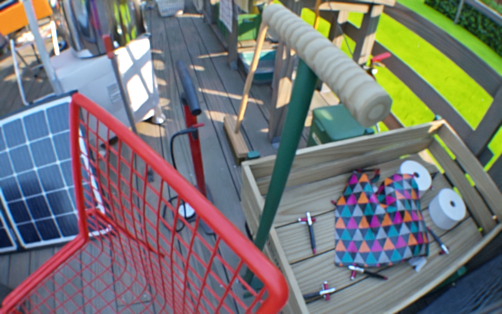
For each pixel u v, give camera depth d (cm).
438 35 82.0
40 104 81.7
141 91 129.8
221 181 127.5
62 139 88.7
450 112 88.7
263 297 93.9
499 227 56.0
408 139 86.0
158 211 33.9
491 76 63.8
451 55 79.4
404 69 108.2
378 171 88.3
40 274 51.1
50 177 91.1
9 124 79.4
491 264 71.2
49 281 89.7
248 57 187.8
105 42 71.5
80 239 58.6
